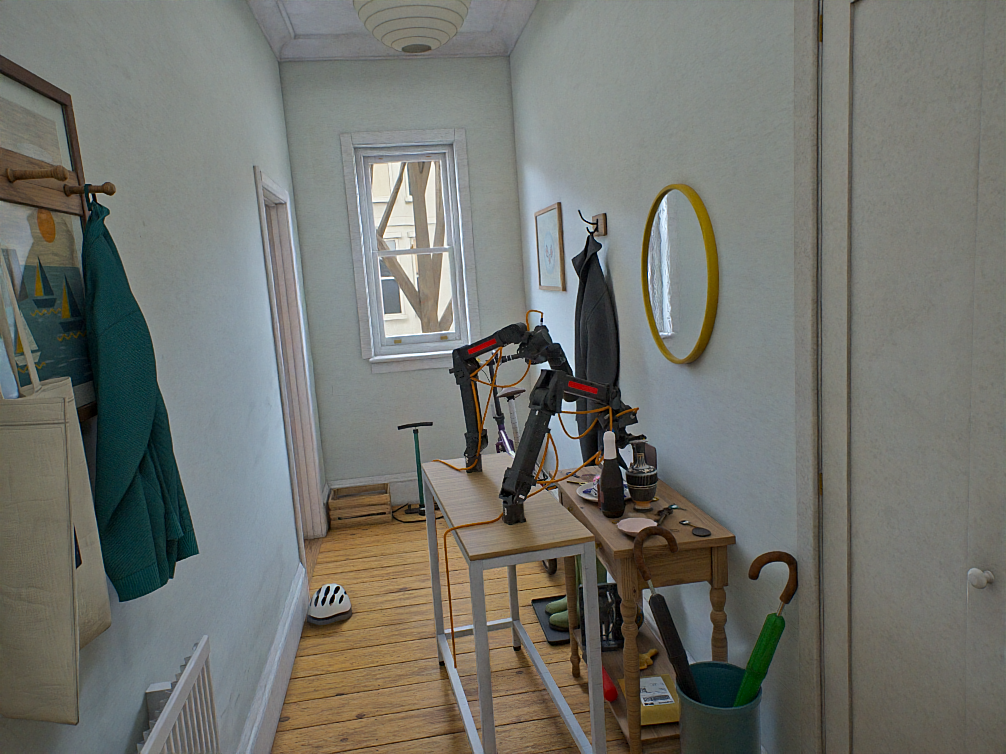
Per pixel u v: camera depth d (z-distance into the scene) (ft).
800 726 5.673
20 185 3.694
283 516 10.461
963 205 3.720
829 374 4.939
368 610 11.209
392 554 13.404
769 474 5.869
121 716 4.457
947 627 4.111
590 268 9.694
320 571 12.849
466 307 16.056
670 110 7.185
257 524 8.694
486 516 6.998
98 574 3.680
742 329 6.096
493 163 15.564
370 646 10.125
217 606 6.705
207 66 8.351
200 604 6.200
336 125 14.981
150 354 4.291
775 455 5.745
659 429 8.302
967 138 3.662
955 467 3.932
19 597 2.987
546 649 9.700
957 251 3.783
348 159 15.057
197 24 8.075
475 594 6.119
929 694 4.314
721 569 6.480
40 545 2.981
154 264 5.805
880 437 4.517
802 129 4.900
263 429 9.570
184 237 6.724
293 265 13.748
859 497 4.783
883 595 4.638
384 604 11.372
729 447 6.546
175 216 6.505
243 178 9.823
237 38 10.414
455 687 8.188
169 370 5.926
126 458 4.125
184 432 6.172
